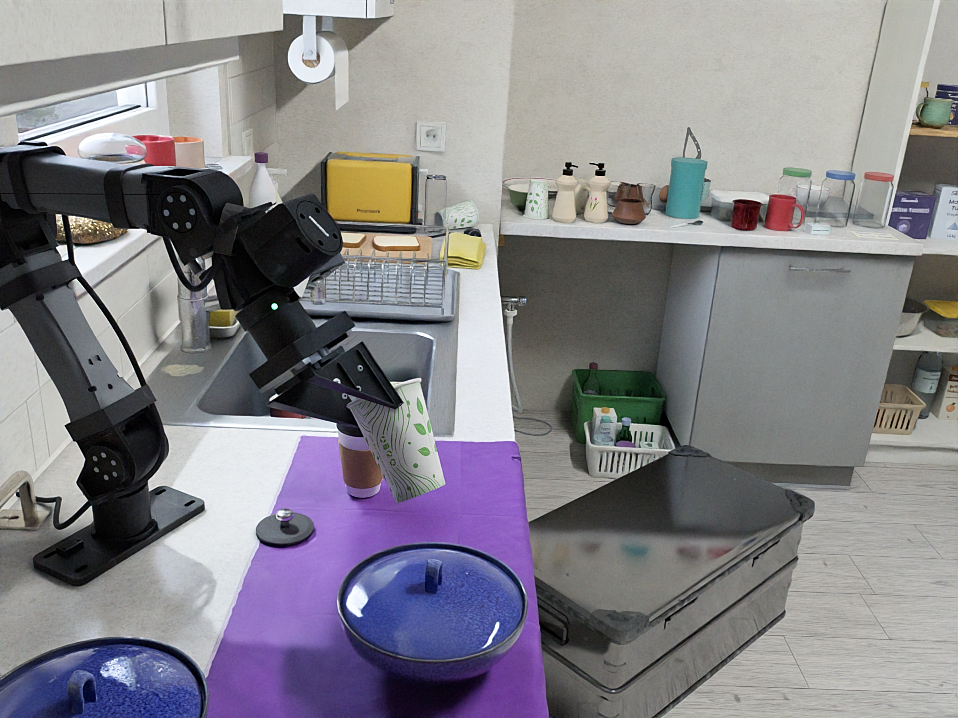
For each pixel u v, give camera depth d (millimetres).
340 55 2041
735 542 2067
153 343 1535
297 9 1885
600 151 3139
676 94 3069
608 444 2986
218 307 1500
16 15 394
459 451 1242
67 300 927
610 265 3297
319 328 810
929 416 3424
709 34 2997
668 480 2326
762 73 3046
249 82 2125
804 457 2931
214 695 787
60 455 1171
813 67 3041
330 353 818
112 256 1202
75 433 935
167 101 1903
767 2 2961
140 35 544
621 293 3338
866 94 3077
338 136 2473
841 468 3019
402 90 2429
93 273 1142
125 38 520
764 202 2748
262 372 842
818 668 2191
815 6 2968
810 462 2938
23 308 903
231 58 868
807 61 3033
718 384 2827
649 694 1936
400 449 857
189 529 1027
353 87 2424
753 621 2236
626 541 2046
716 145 3136
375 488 1111
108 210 824
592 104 3078
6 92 446
